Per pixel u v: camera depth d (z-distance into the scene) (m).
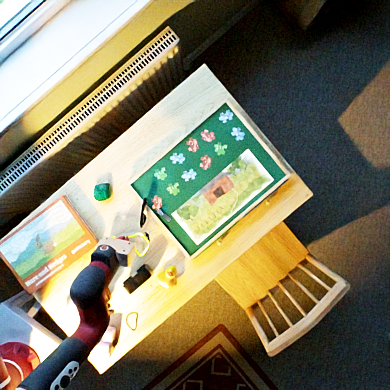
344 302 2.356
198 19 1.857
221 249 1.604
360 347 2.367
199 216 1.555
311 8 1.992
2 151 1.536
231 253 1.605
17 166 1.606
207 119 1.541
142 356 2.376
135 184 1.553
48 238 1.551
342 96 2.309
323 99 2.310
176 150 1.547
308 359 2.371
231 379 2.373
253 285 1.897
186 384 2.375
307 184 2.330
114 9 1.386
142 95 1.847
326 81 2.306
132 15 1.388
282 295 2.357
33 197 1.969
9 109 1.402
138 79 1.622
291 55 2.301
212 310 2.363
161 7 1.478
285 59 2.302
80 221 1.548
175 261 1.607
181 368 2.372
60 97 1.504
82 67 1.428
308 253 1.884
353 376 2.374
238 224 1.600
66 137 1.600
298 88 2.308
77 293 1.115
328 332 2.364
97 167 1.594
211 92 1.580
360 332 2.363
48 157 1.632
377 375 2.373
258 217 1.598
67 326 1.620
